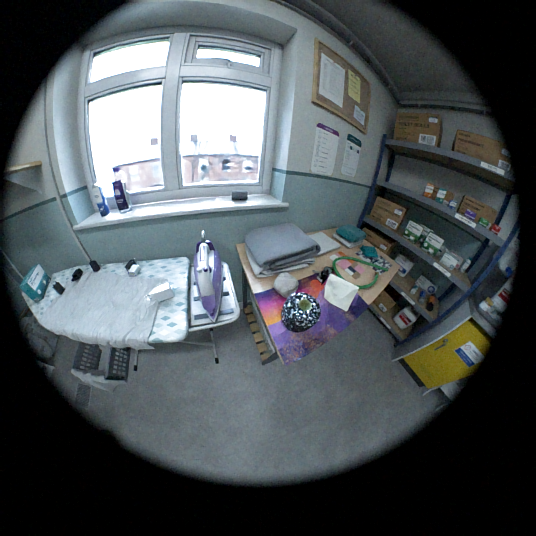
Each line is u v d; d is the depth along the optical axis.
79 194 0.310
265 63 0.410
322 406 0.356
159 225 0.528
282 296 0.447
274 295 0.450
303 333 0.319
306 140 0.578
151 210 0.505
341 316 0.359
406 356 0.400
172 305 0.317
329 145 0.632
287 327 0.317
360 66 0.365
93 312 0.181
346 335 0.854
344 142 0.655
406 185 0.837
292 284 0.411
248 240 0.590
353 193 0.926
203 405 0.357
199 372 0.570
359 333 0.842
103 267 0.345
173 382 0.445
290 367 0.666
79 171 0.287
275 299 0.435
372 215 1.040
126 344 0.170
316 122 0.537
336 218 0.989
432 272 0.596
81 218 0.332
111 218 0.403
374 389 0.344
